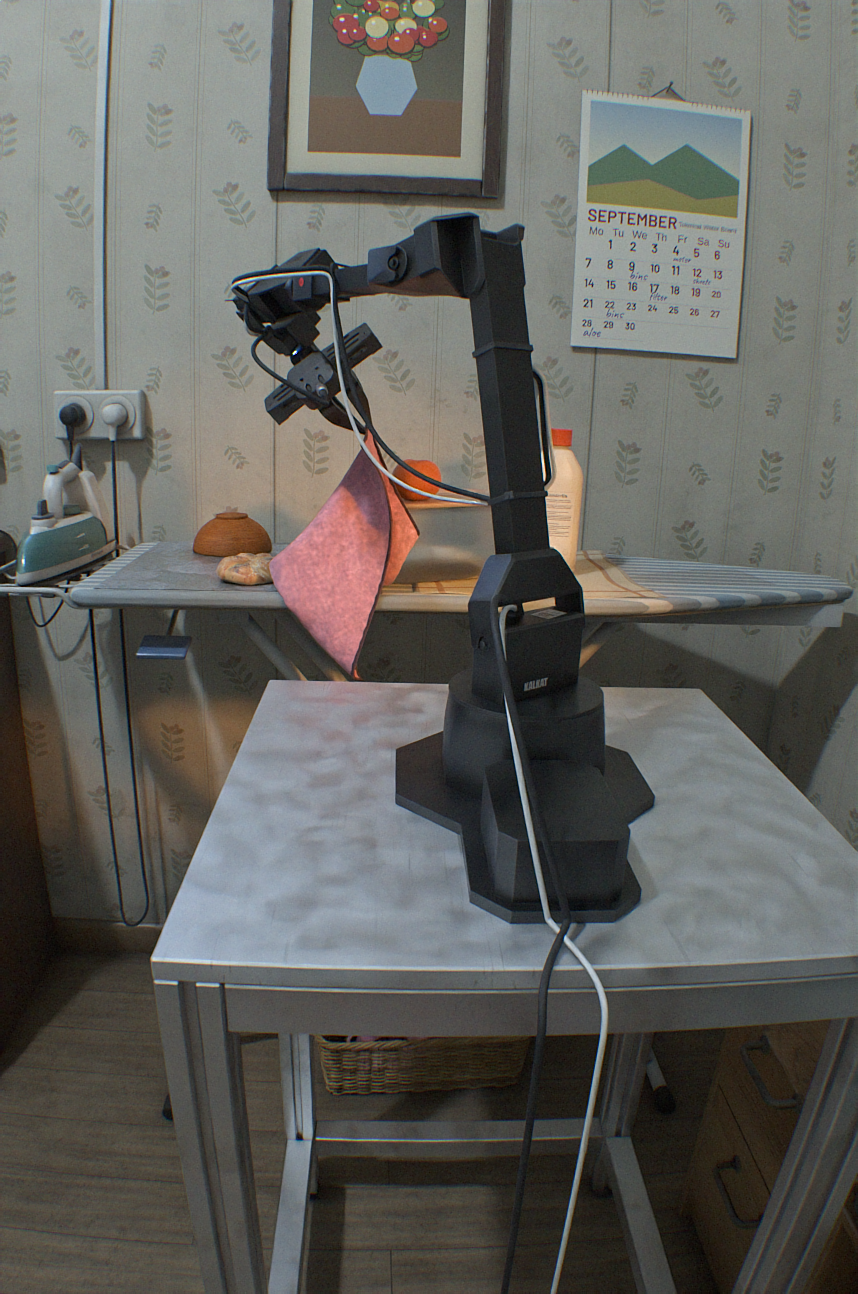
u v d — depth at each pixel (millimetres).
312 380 849
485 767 586
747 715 1560
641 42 1216
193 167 1243
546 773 579
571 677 672
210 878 531
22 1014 1420
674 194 1281
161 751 1520
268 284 825
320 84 1208
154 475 1380
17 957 1415
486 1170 1161
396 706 844
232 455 1378
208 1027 463
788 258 1326
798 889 533
